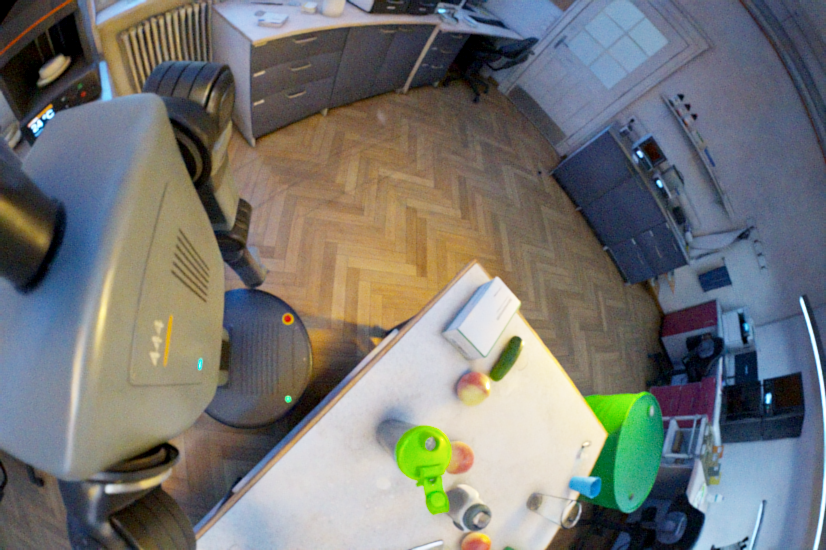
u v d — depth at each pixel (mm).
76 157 73
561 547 1650
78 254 76
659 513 1667
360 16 1054
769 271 1705
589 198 2536
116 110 91
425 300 1690
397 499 551
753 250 1795
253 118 1205
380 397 603
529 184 2479
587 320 2349
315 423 530
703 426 1481
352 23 1018
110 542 57
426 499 366
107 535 59
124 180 97
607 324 2498
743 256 1935
